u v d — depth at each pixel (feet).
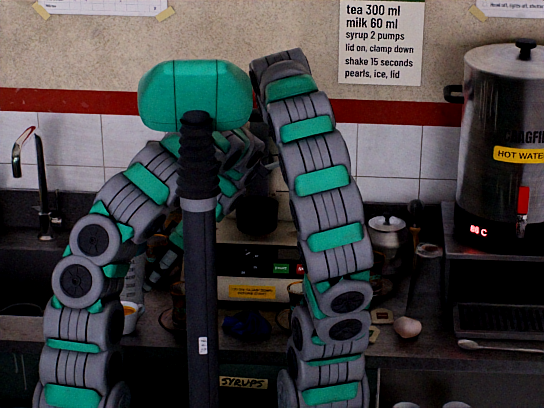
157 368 7.596
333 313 6.057
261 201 8.253
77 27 8.559
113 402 6.391
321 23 8.485
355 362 6.526
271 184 8.343
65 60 8.663
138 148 8.923
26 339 7.555
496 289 8.394
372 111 8.740
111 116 8.827
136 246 6.568
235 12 8.474
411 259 8.631
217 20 8.503
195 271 5.885
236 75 5.343
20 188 9.092
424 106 8.710
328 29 8.501
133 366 7.597
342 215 5.719
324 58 8.589
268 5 8.445
